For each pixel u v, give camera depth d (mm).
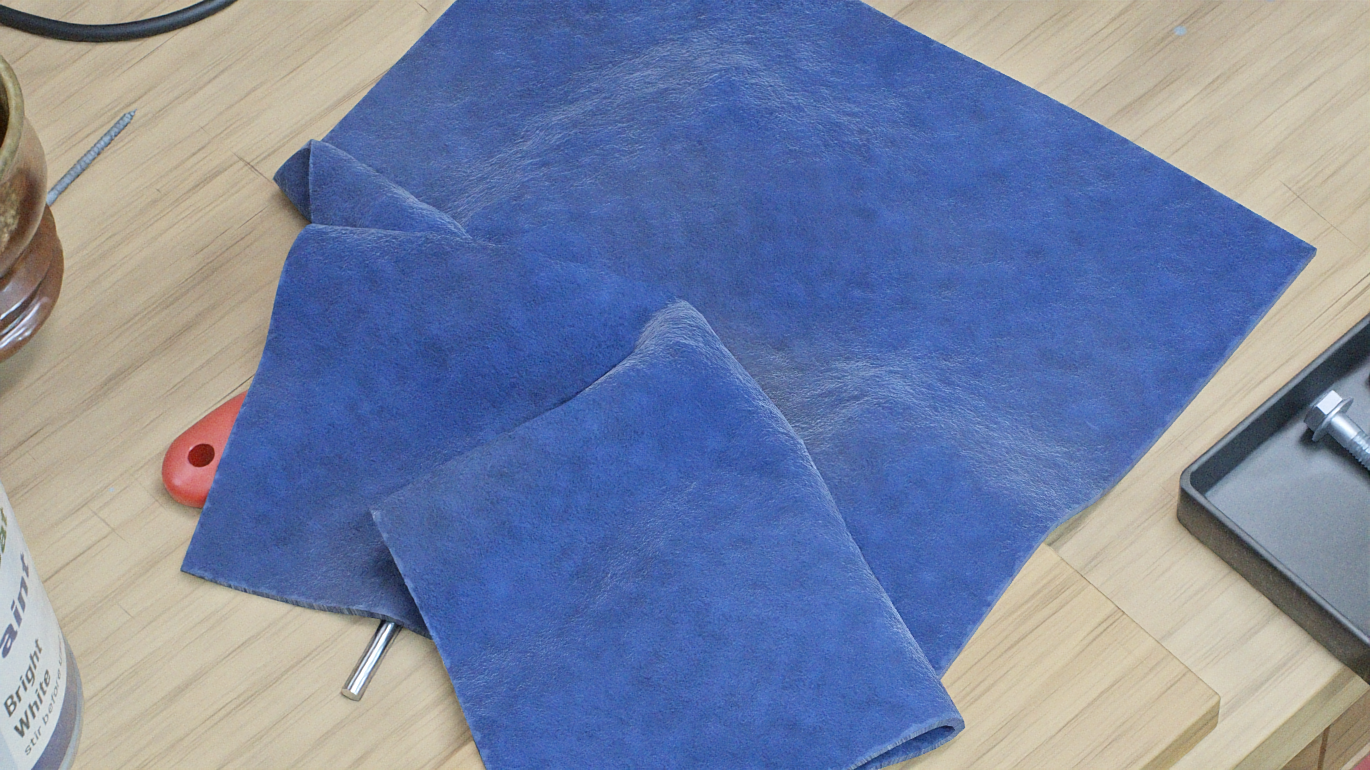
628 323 1124
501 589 1088
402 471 1122
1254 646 1092
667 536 1079
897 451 1104
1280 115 1195
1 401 1153
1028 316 1152
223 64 1222
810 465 1089
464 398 1122
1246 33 1214
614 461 1090
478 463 1086
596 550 1087
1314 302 1156
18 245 1100
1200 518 1099
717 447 1093
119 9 1236
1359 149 1187
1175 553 1110
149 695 1096
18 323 1134
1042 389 1137
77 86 1219
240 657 1102
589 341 1121
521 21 1222
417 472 1121
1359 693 1119
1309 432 1127
